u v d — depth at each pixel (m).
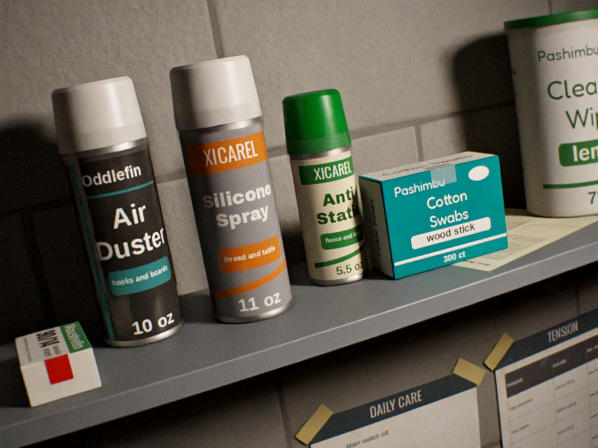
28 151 0.632
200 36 0.675
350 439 0.795
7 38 0.612
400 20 0.750
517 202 0.814
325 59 0.725
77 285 0.665
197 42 0.675
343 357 0.780
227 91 0.544
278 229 0.589
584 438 0.935
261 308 0.578
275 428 0.761
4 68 0.615
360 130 0.751
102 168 0.538
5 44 0.612
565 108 0.686
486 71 0.799
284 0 0.701
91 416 0.481
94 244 0.554
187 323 0.604
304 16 0.711
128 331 0.565
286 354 0.528
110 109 0.534
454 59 0.781
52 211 0.648
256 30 0.695
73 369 0.491
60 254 0.656
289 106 0.612
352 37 0.733
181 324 0.592
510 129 0.820
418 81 0.768
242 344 0.538
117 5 0.643
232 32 0.687
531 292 0.866
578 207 0.706
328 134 0.608
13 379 0.540
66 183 0.648
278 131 0.717
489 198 0.637
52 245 0.652
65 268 0.659
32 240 0.645
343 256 0.630
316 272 0.641
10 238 0.636
